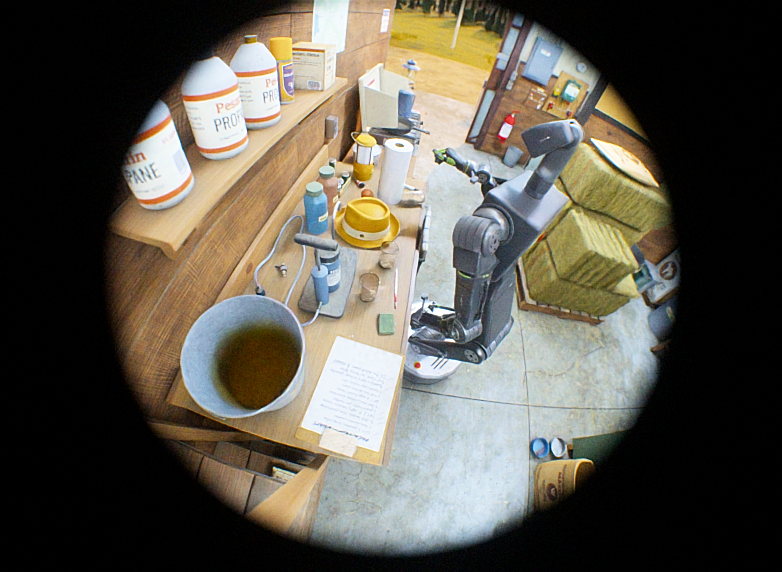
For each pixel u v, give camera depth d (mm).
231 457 723
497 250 662
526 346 1830
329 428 593
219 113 335
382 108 1412
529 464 1310
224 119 348
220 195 372
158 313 449
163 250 428
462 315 707
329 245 556
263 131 489
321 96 658
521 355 1777
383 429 622
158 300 448
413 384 1539
